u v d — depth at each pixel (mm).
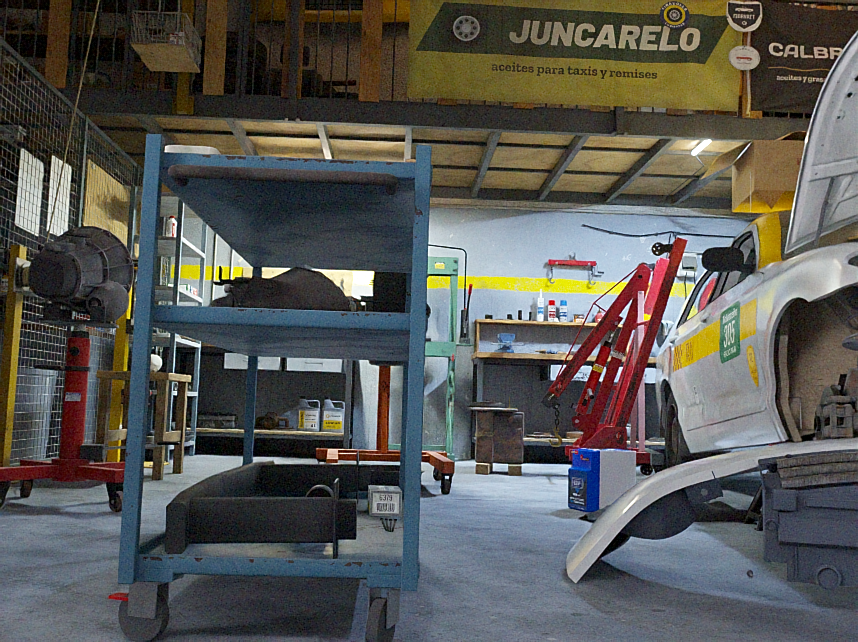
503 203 7712
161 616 1610
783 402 3417
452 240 7664
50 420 5436
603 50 5663
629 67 5674
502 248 7673
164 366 6832
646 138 6129
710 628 1866
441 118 5658
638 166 6650
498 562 2570
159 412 4730
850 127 3263
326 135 6077
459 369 7557
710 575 2473
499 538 3034
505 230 7689
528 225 7701
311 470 2660
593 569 2507
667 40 5688
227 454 6989
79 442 3586
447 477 5481
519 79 5625
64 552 2505
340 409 7021
